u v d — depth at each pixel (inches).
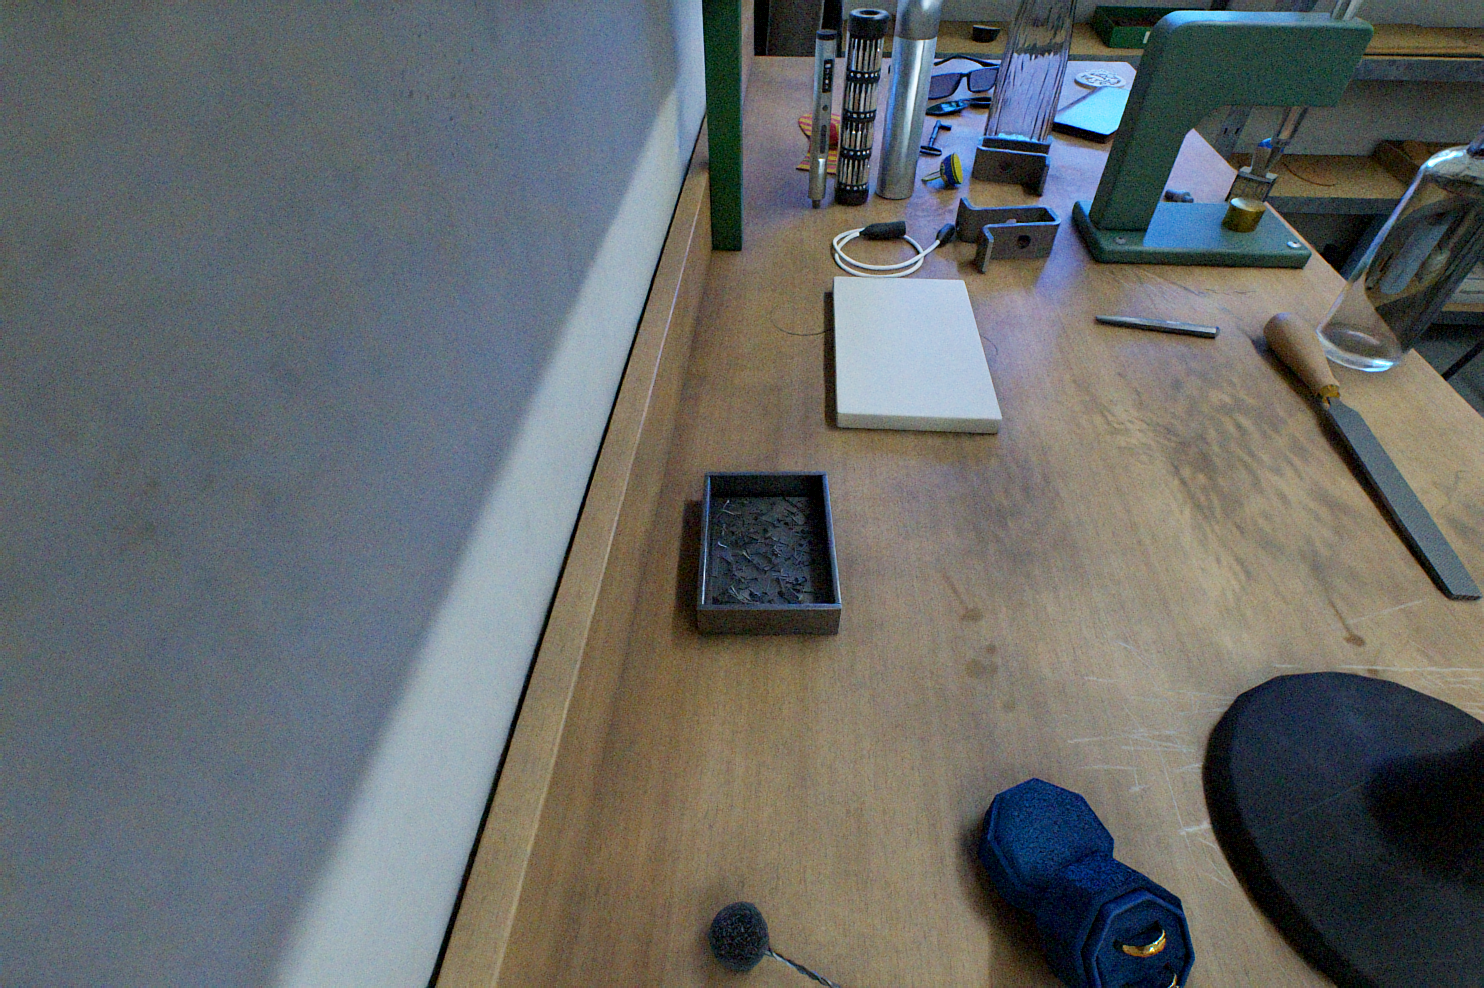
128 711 4.90
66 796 4.49
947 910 12.53
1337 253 90.67
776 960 12.02
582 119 14.44
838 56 53.30
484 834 10.44
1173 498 19.43
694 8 28.17
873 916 12.47
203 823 5.59
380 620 7.94
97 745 4.68
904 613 16.86
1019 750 14.54
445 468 9.29
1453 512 19.04
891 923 12.39
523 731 11.52
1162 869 12.98
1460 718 14.32
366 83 7.25
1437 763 12.13
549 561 13.59
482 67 9.85
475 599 10.38
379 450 7.77
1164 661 15.95
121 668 4.83
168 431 5.12
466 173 9.52
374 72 7.38
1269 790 13.29
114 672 4.78
